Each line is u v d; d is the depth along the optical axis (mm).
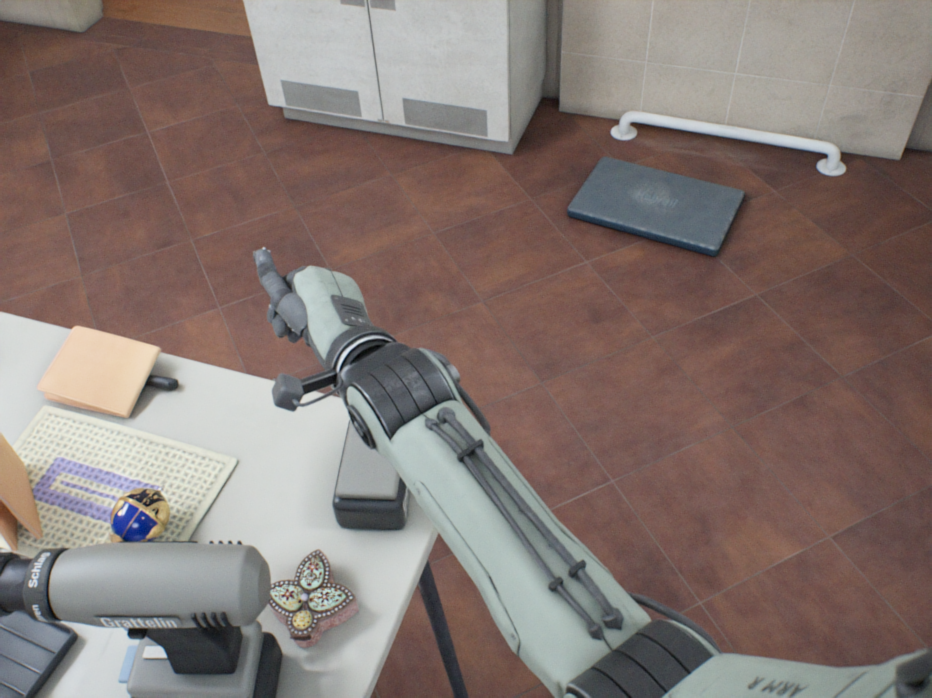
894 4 2198
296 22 2470
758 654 1551
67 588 608
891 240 2261
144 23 3322
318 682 776
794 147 2464
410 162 2617
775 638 1568
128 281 2327
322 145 2704
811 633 1571
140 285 2313
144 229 2473
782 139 2464
